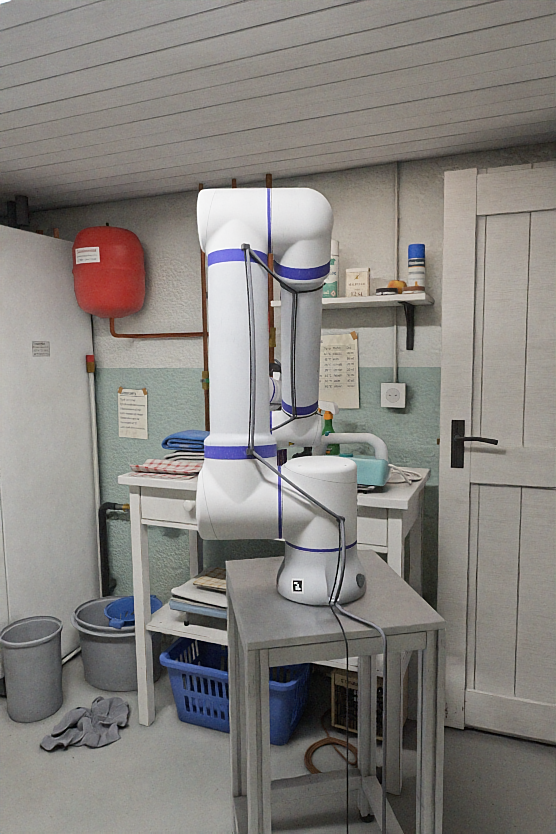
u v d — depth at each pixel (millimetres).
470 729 1935
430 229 1934
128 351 2448
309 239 1208
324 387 2130
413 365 2007
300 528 1190
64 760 1812
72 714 1943
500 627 1853
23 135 1670
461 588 1867
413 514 1797
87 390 2471
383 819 1090
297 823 1558
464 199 1738
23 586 2176
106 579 2534
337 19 1108
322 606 1177
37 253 2192
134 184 2163
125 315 2264
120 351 2464
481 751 1828
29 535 2196
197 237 2268
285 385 1467
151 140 1725
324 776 1541
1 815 1598
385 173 1968
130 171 2009
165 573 2499
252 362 1155
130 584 2580
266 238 1204
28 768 1778
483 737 1895
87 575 2505
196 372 2335
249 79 1347
